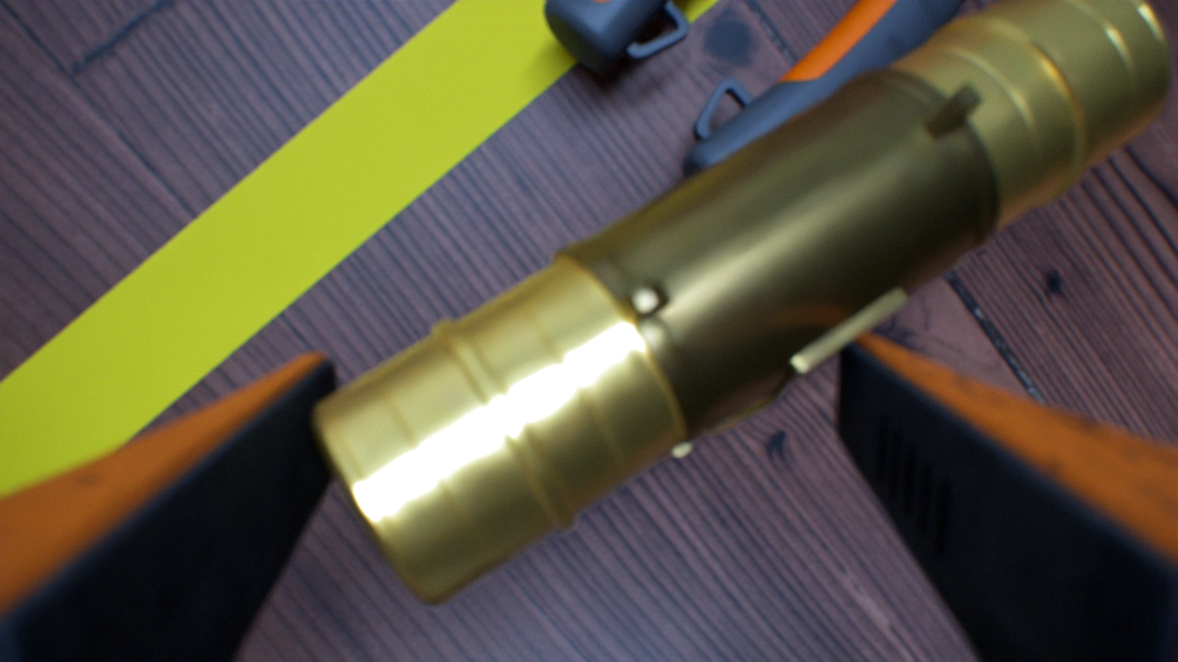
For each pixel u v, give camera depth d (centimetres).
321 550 20.1
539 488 9.7
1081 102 11.5
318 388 11.0
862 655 21.8
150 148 18.8
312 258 19.4
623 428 10.0
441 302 19.8
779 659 21.6
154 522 6.8
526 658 20.9
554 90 19.6
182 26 18.6
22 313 18.8
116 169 18.7
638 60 17.7
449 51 19.2
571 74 19.6
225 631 8.0
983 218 11.4
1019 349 21.5
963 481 8.0
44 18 18.3
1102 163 21.2
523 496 9.7
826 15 20.1
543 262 19.9
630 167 19.9
